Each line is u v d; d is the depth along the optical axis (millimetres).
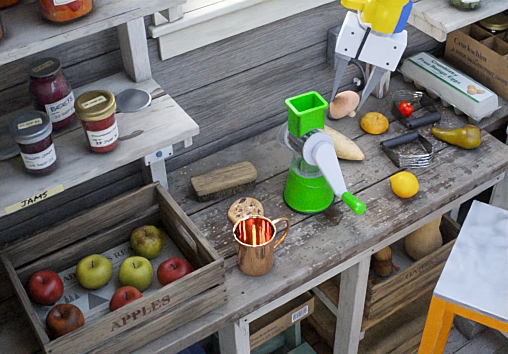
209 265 1295
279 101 1832
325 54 1830
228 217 1573
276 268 1461
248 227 1454
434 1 1659
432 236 1955
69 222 1394
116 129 1236
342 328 1880
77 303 1389
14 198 1163
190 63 1590
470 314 1355
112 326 1228
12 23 1061
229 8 1524
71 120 1313
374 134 1796
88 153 1250
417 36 2008
